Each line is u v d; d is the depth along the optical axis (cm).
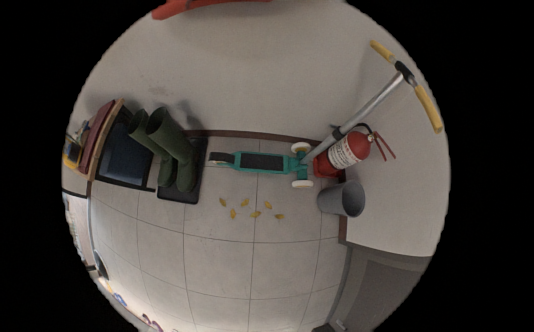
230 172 64.9
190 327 33.2
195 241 54.4
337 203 45.0
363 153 37.3
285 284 51.3
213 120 54.2
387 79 16.1
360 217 46.1
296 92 35.5
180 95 36.3
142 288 37.9
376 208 37.0
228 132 65.0
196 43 17.7
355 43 11.7
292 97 38.1
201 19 10.7
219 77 30.8
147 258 46.9
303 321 41.7
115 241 44.1
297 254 56.4
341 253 57.1
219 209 59.8
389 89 10.2
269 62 25.4
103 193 51.2
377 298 19.0
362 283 36.4
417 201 16.4
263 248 56.4
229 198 61.5
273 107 44.6
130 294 30.7
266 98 40.1
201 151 66.3
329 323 37.0
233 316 42.4
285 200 63.4
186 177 53.7
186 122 54.5
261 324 41.1
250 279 51.3
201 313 40.5
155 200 57.2
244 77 31.2
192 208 58.6
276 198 63.3
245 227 58.6
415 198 17.5
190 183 54.7
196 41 17.1
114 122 24.3
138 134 30.9
